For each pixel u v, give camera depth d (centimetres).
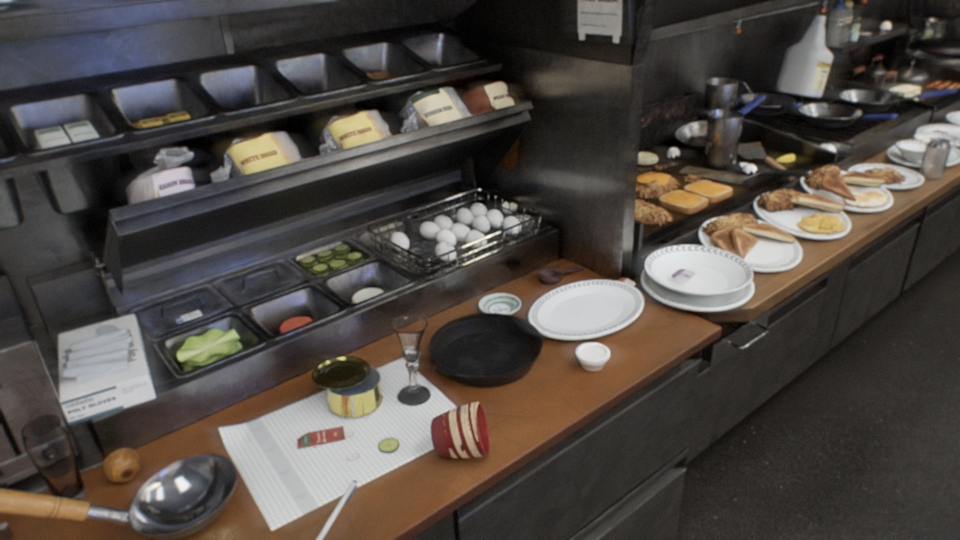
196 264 152.9
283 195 139.3
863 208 193.7
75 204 122.5
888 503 213.6
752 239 173.9
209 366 126.7
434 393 130.5
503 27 167.1
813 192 200.3
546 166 171.6
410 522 103.3
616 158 152.8
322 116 144.8
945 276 336.3
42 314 136.3
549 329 145.2
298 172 129.8
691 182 210.9
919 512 210.0
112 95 128.7
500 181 188.1
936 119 265.9
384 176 162.4
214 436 122.5
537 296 161.5
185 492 108.9
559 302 156.2
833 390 263.1
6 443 109.0
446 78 155.1
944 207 290.6
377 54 162.1
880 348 285.9
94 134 120.4
